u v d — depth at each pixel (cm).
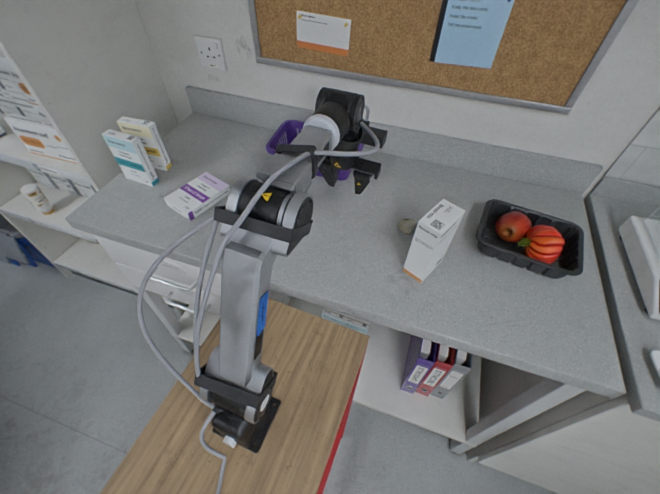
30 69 80.2
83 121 95.3
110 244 90.1
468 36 78.7
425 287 75.1
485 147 95.7
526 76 80.9
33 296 177.2
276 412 59.8
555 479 107.8
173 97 122.5
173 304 97.8
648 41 70.5
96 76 95.5
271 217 39.3
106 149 104.4
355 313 73.0
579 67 76.4
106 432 137.3
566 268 77.2
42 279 184.1
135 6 101.3
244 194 40.1
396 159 105.9
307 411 60.3
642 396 61.0
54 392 146.9
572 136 88.1
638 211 92.3
